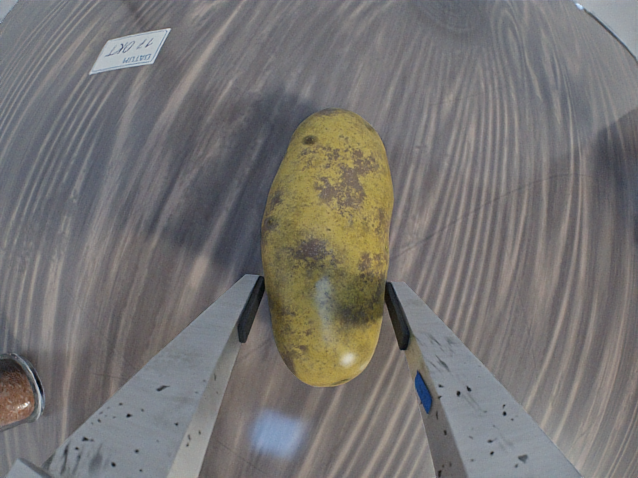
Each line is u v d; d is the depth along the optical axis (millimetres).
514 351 123
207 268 124
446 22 160
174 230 126
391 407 116
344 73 145
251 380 116
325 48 148
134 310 118
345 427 114
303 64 145
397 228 131
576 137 151
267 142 135
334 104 141
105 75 141
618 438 111
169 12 152
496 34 163
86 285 118
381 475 109
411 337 80
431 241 131
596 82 168
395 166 136
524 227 135
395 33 154
